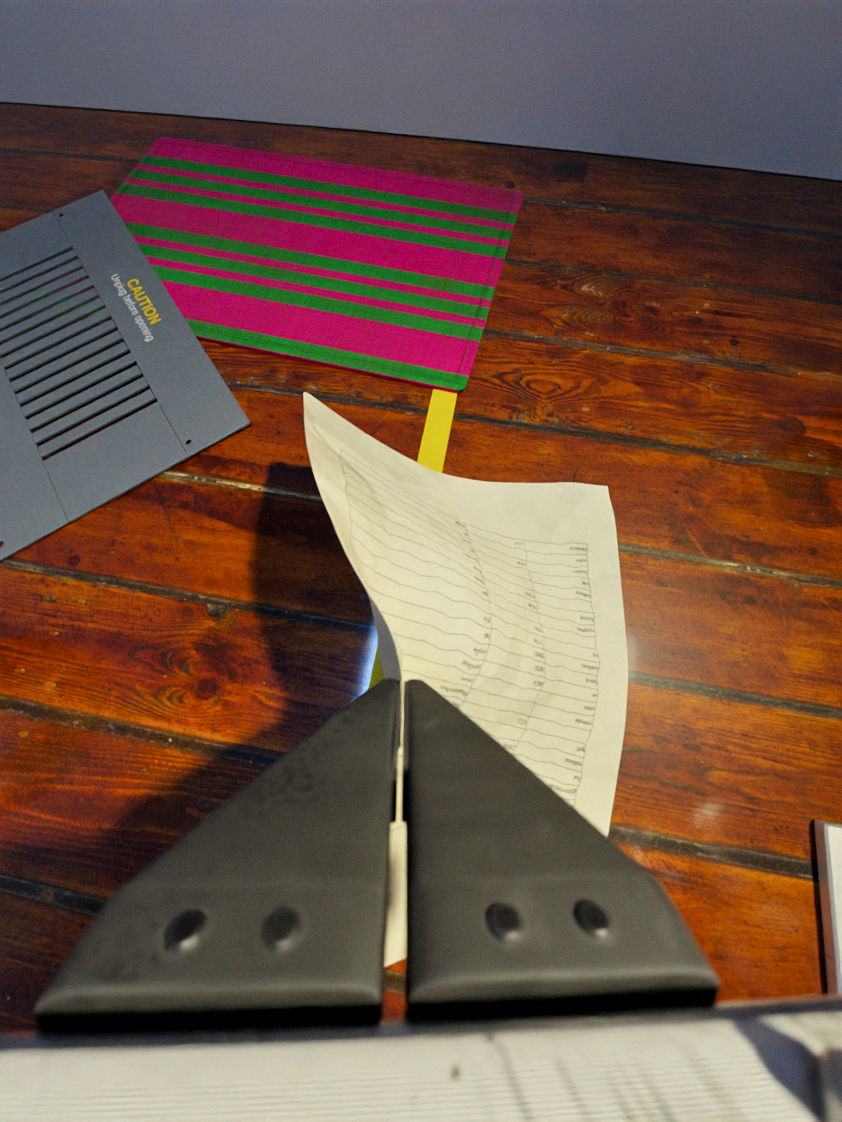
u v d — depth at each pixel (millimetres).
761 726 233
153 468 287
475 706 203
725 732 232
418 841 65
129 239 357
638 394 307
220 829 65
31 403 306
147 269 346
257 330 326
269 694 242
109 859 216
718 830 217
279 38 362
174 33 370
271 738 234
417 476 253
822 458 288
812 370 312
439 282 341
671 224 366
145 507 282
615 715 234
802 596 257
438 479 268
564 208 374
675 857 213
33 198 389
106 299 336
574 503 276
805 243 357
